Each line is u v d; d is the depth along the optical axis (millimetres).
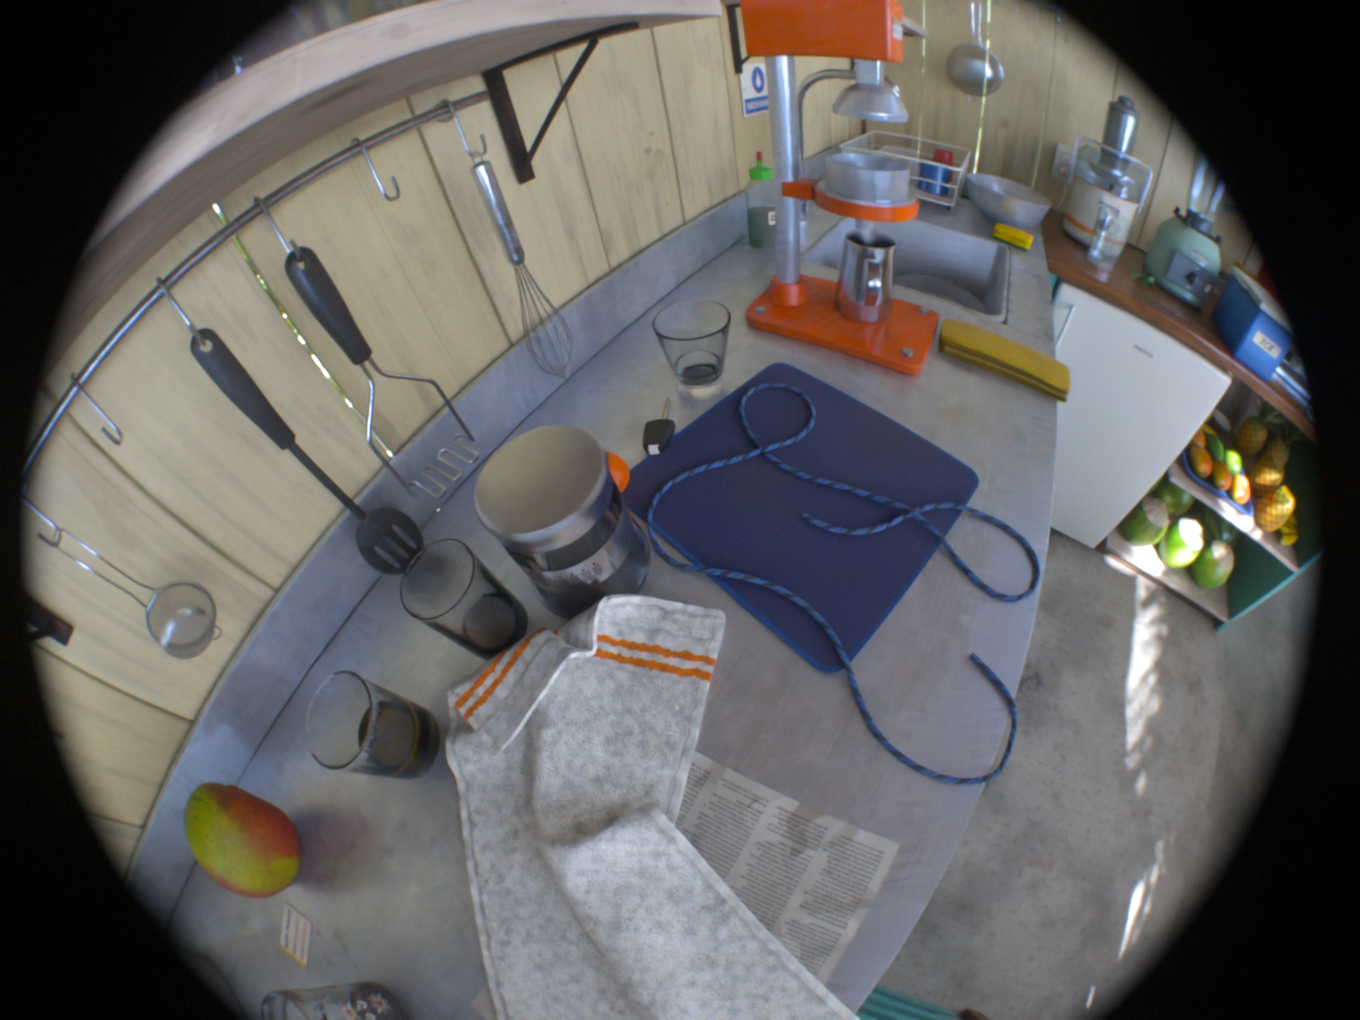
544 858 266
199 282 192
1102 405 833
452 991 216
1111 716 893
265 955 209
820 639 345
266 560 340
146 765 227
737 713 327
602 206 511
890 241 482
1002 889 740
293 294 270
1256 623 805
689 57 456
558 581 335
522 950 236
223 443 266
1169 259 537
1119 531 1112
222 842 194
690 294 669
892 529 387
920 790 269
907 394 482
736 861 266
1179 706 814
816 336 541
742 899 249
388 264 333
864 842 257
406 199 311
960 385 480
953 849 238
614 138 460
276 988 188
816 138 878
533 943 239
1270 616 782
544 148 395
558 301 537
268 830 243
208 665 299
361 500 399
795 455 450
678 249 646
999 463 410
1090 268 649
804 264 694
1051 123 673
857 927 222
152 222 86
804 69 686
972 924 711
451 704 357
